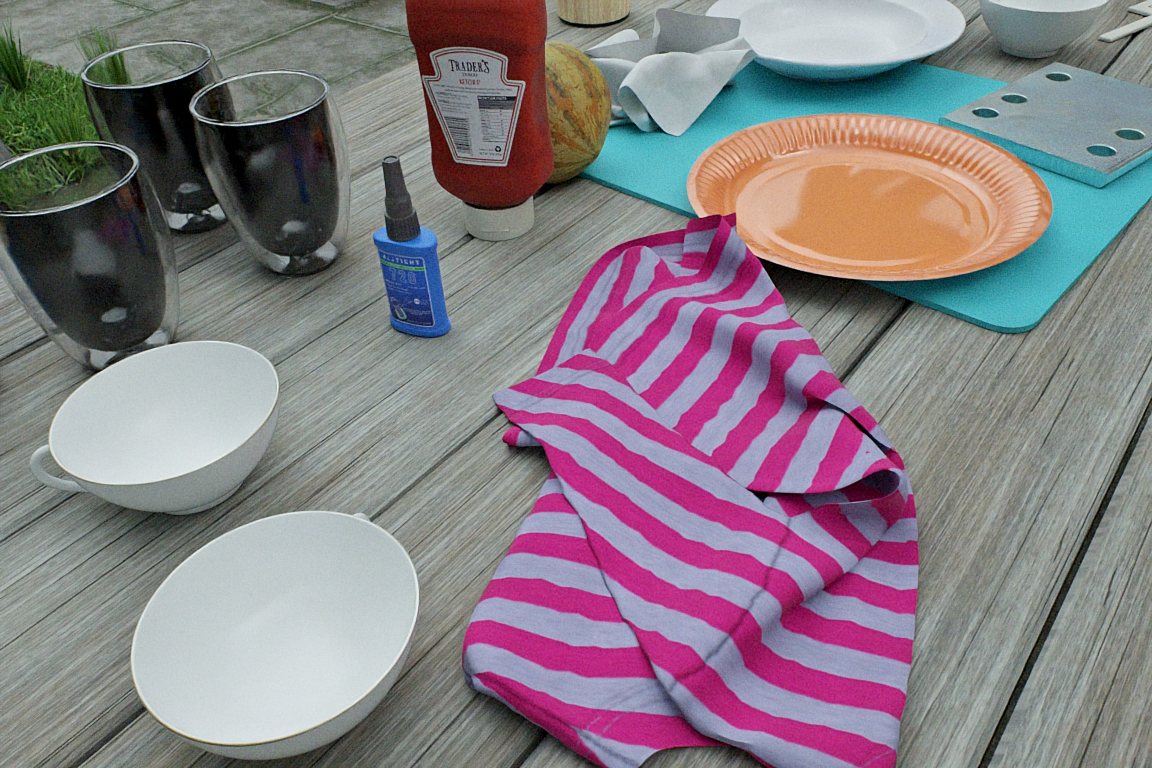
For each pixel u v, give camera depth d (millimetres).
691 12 990
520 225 649
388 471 480
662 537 426
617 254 620
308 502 466
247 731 356
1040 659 381
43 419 527
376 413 516
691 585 397
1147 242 608
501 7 549
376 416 514
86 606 424
